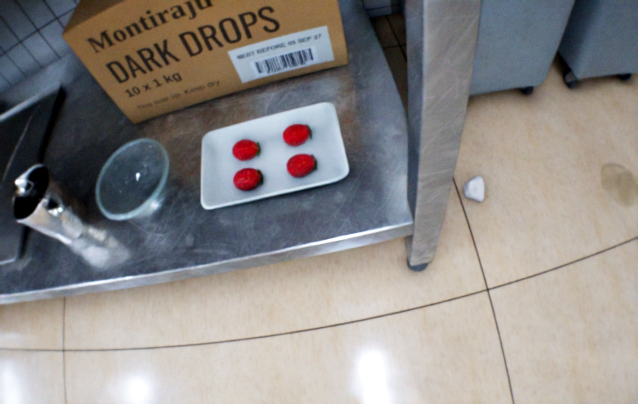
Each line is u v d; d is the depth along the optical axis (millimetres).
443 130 311
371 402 580
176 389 638
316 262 711
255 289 707
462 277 649
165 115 648
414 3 216
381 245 704
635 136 695
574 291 589
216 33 522
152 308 722
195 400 624
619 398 474
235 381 632
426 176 375
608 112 737
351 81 603
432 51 233
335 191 519
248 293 705
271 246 499
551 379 530
